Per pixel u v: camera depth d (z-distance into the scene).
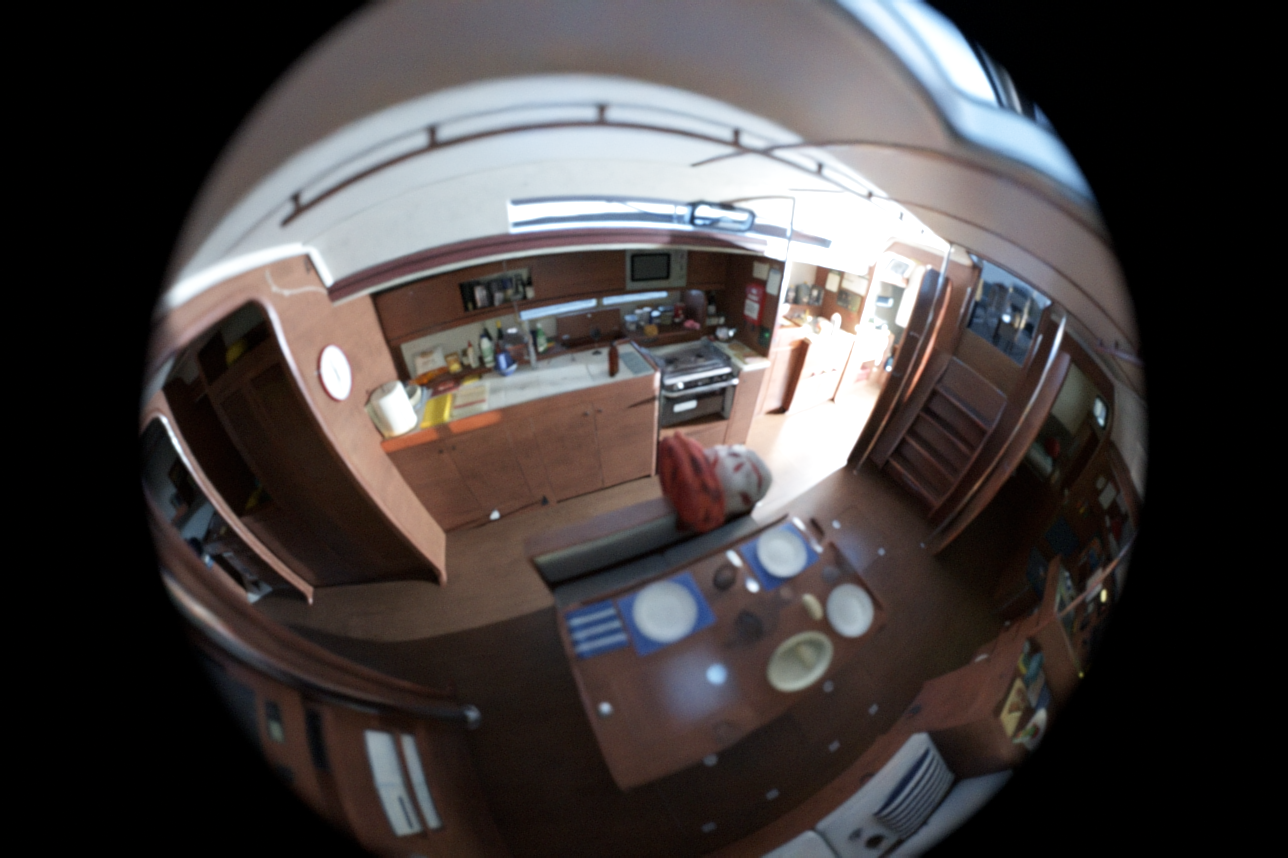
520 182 0.937
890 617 1.297
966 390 1.572
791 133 0.497
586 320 2.121
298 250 0.502
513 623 1.420
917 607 1.289
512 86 0.277
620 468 2.135
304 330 0.659
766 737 0.911
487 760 0.755
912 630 1.176
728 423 2.319
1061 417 0.951
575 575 1.356
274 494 0.774
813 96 0.272
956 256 1.305
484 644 1.291
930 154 0.258
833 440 2.672
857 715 0.875
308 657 0.317
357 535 1.195
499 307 1.727
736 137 0.568
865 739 0.735
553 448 1.787
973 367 1.511
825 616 0.843
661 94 0.387
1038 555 0.783
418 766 0.405
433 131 0.327
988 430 1.289
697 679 0.727
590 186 1.085
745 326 2.148
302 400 0.671
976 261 1.027
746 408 2.300
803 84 0.241
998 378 1.283
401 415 1.294
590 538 1.084
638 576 1.272
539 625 1.430
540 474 1.870
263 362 0.518
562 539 1.075
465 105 0.290
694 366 2.073
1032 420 0.839
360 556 1.287
